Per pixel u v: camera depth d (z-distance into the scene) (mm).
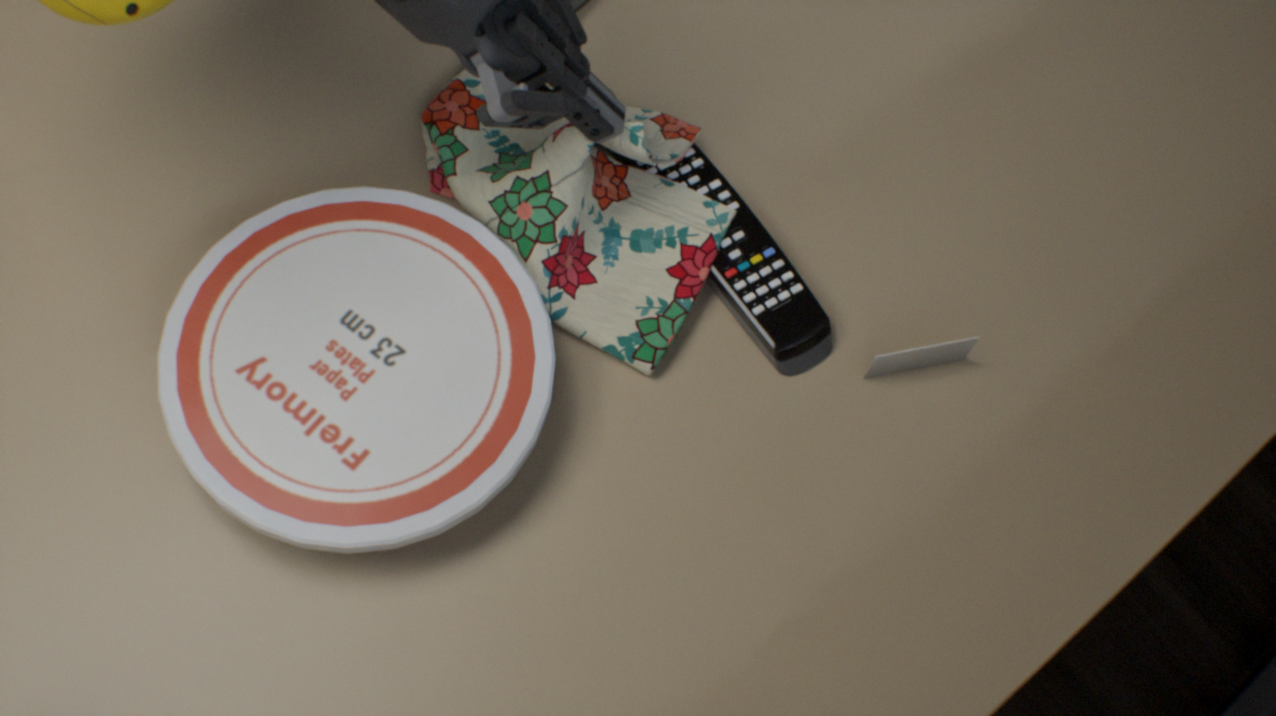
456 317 860
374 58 987
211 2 996
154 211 921
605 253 926
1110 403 929
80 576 816
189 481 848
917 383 922
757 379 912
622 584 848
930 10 1053
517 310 866
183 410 818
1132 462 913
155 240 913
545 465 875
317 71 979
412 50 993
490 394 841
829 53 1026
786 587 857
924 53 1035
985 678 844
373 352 845
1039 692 1566
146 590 817
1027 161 1004
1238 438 928
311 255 868
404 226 882
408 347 849
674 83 1001
